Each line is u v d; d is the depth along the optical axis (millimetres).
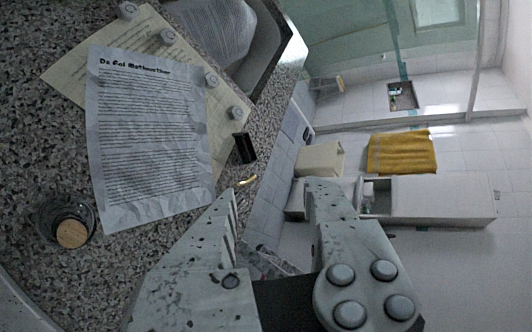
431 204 1323
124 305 163
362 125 2401
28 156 111
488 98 1561
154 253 202
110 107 168
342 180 1854
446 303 981
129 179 186
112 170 172
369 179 1752
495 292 826
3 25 73
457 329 842
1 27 72
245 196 332
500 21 1170
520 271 786
